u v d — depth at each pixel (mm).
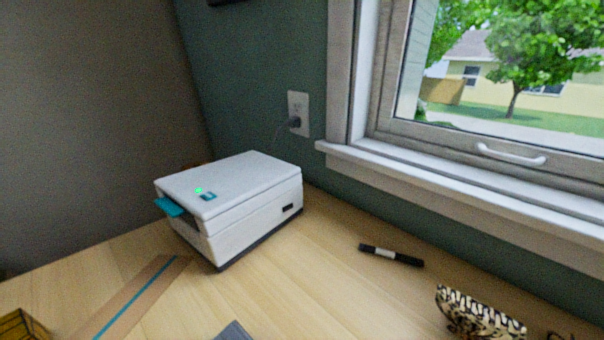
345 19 392
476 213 368
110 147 791
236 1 560
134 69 775
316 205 559
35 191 686
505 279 391
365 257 415
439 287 298
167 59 839
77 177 749
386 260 412
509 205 314
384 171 425
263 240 427
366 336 292
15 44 578
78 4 636
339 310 321
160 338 274
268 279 359
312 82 509
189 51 852
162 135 906
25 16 576
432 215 437
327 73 453
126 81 769
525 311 339
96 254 380
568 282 331
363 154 464
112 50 718
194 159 1041
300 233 462
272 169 444
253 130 762
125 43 737
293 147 650
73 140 714
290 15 478
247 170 432
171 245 409
